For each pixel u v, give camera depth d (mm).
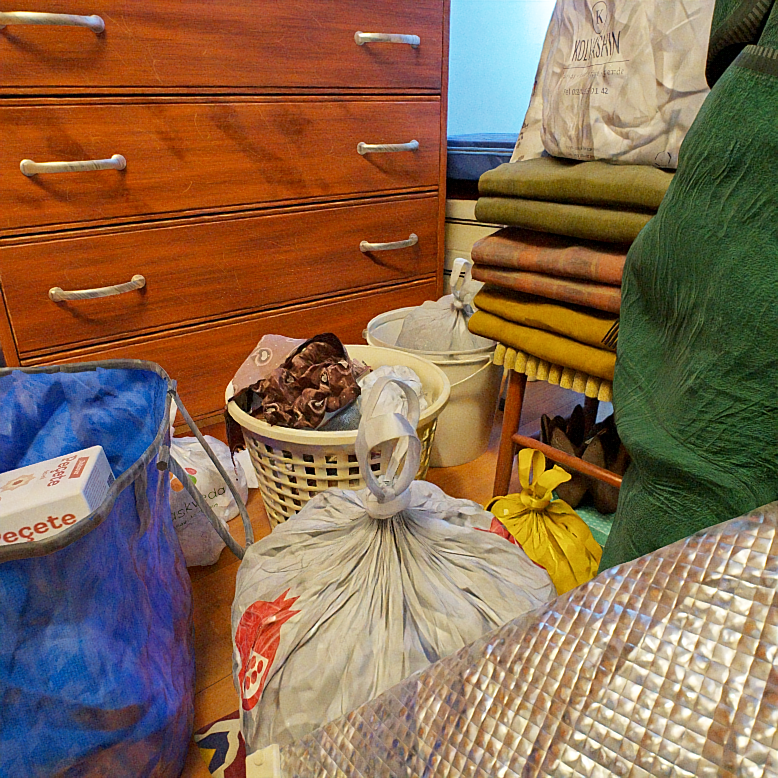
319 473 824
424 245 1439
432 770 303
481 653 325
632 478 403
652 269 388
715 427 340
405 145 1279
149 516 601
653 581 288
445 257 1620
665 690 256
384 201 1339
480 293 987
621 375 423
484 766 286
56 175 965
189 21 1003
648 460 368
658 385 396
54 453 814
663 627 271
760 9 353
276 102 1133
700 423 346
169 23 987
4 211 940
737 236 322
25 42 887
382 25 1201
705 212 340
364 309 1398
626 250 805
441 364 1119
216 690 767
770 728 227
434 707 322
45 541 454
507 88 2101
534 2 2059
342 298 1355
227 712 739
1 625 476
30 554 454
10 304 985
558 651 295
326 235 1280
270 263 1227
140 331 1122
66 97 955
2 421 772
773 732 226
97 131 978
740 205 322
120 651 543
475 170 1447
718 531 285
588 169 784
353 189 1282
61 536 459
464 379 1124
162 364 1165
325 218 1266
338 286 1337
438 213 1436
